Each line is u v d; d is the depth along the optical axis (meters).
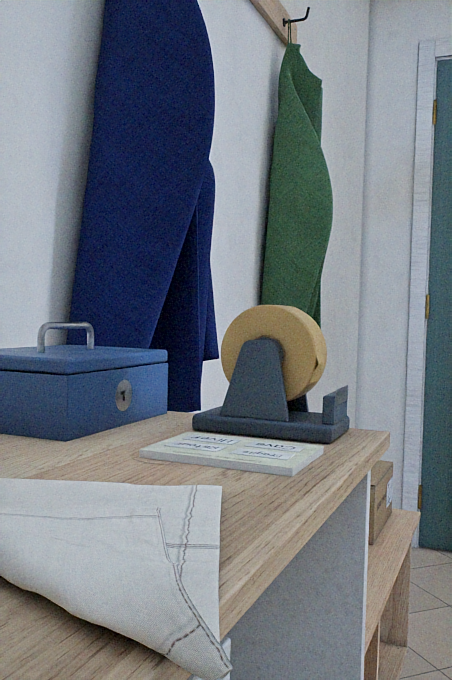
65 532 0.341
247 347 0.658
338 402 0.647
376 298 2.784
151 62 0.918
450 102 2.646
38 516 0.367
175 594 0.234
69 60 0.903
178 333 0.995
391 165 2.744
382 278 2.772
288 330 0.657
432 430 2.709
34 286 0.854
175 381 1.002
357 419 2.830
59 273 0.901
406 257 2.731
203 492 0.434
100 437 0.632
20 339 0.833
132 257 0.904
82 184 0.942
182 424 0.717
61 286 0.906
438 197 2.674
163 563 0.288
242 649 0.764
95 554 0.297
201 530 0.359
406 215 2.726
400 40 2.716
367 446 0.622
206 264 1.040
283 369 0.660
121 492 0.436
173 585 0.238
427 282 2.700
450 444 2.683
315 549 0.725
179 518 0.379
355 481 0.538
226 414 0.669
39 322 0.866
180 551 0.327
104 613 0.242
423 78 2.673
